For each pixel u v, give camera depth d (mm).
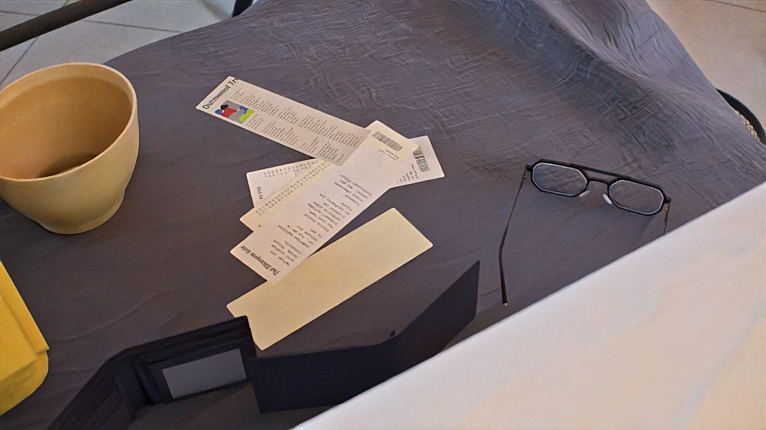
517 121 970
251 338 733
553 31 995
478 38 1062
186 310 823
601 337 395
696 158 916
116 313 822
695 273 419
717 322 385
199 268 854
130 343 801
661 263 436
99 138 930
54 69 890
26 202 808
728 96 1559
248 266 855
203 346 723
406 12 1099
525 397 373
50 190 796
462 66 1031
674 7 2197
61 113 920
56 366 785
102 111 918
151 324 814
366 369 726
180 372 735
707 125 922
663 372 367
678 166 917
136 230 887
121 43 2151
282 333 805
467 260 853
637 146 935
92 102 916
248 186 921
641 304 409
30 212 824
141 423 748
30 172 910
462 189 911
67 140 930
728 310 390
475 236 872
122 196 905
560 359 389
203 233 882
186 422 748
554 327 412
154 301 830
